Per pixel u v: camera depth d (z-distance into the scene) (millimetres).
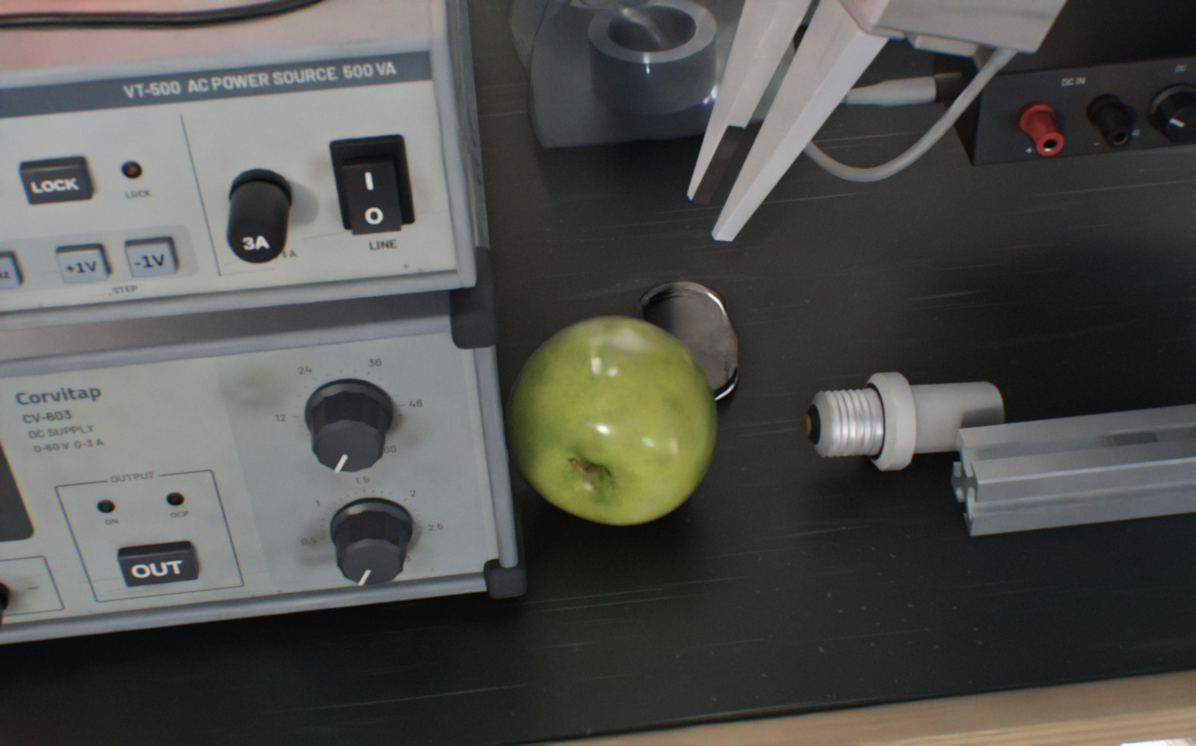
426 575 634
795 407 718
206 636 641
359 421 557
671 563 657
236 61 484
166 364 556
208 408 570
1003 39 493
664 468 629
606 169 852
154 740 607
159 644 639
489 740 600
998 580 643
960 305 762
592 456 628
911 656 618
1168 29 733
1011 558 651
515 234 816
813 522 669
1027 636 622
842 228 807
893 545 658
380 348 560
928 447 677
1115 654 614
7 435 569
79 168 501
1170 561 646
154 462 583
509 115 892
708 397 646
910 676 612
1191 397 711
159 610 629
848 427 666
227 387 565
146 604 629
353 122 505
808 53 539
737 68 575
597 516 653
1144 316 750
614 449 624
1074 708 602
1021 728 597
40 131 497
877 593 641
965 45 492
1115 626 624
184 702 619
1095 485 647
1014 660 615
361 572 602
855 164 845
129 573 610
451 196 521
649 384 626
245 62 484
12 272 524
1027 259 783
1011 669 612
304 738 604
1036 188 823
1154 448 648
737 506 678
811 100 538
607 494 643
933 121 869
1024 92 720
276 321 552
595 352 631
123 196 515
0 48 489
